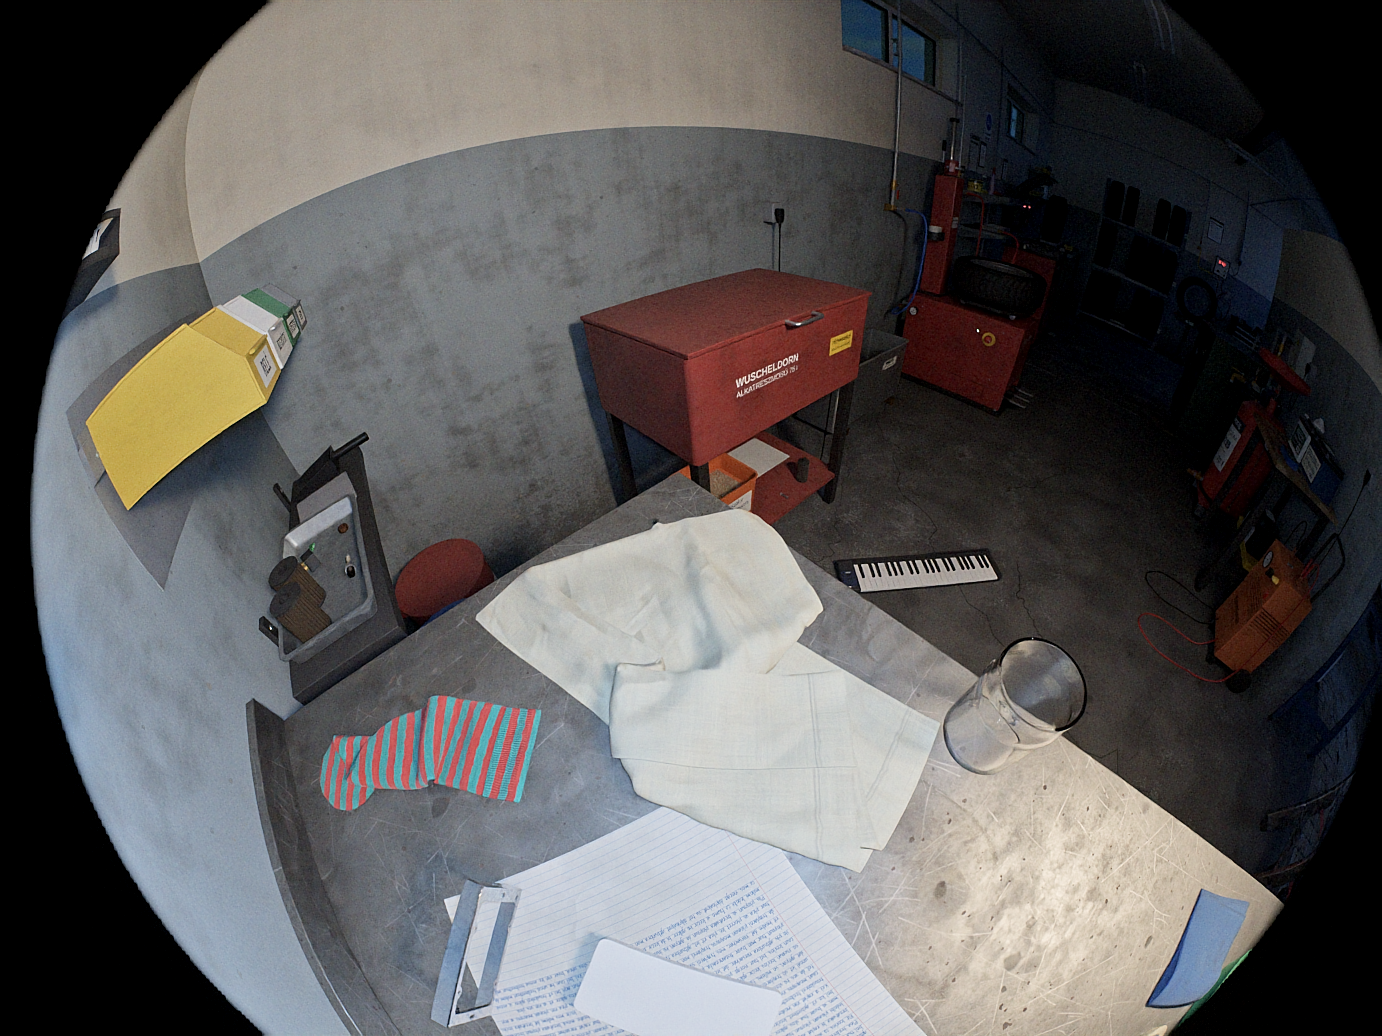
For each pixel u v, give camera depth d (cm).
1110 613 137.2
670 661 44.0
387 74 52.5
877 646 44.0
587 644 44.4
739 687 39.1
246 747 27.5
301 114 43.6
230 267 52.7
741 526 57.9
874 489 199.0
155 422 20.1
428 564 119.6
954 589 154.3
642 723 36.3
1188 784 80.6
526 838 31.0
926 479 202.9
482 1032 16.9
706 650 44.0
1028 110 294.1
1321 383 73.2
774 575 51.7
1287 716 74.2
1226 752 81.3
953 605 149.1
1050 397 268.0
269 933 12.3
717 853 30.4
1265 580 85.5
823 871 28.8
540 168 96.5
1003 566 160.3
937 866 27.6
